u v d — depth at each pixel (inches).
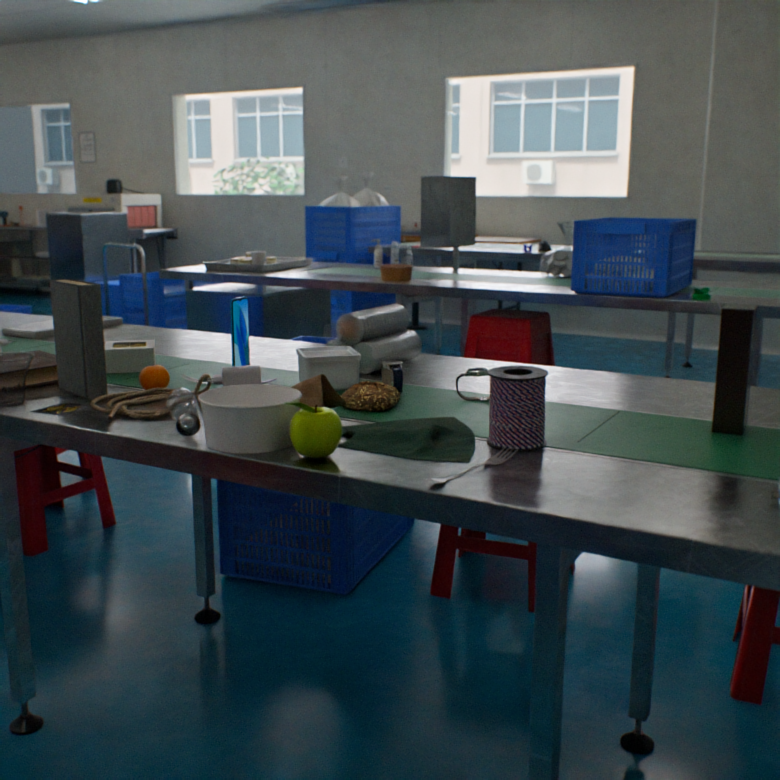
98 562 115.50
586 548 45.13
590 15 277.08
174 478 148.97
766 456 55.13
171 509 134.60
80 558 116.74
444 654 92.82
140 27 359.81
